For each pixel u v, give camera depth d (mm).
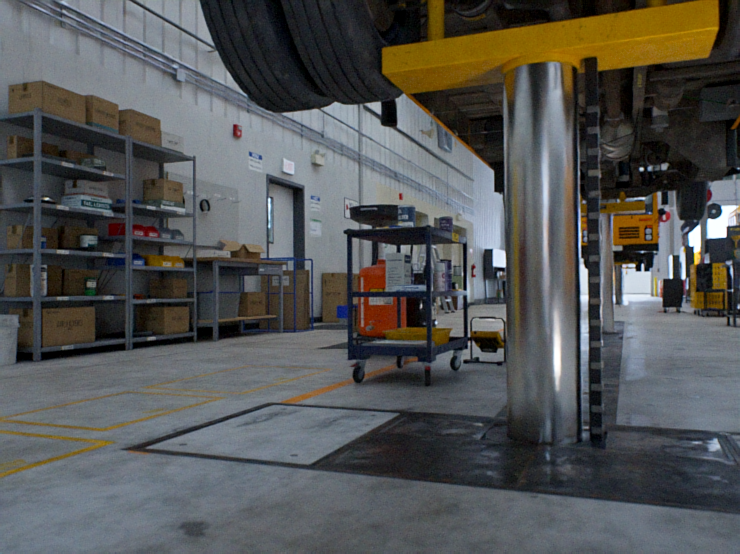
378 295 3720
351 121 12115
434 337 3972
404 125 15021
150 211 6453
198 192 7708
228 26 2448
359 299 5361
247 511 1598
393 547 1368
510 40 2325
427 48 2437
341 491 1751
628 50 2277
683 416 2733
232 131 8439
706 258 15158
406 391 3454
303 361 4938
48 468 1999
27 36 5558
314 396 3313
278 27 2491
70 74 5984
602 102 5758
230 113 8402
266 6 2416
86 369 4530
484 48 2359
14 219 5416
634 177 7571
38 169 5090
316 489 1770
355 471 1950
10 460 2097
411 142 15517
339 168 11578
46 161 5166
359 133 12178
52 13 5812
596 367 2308
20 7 5522
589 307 2325
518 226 2335
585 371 4232
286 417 2776
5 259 5332
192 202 7599
